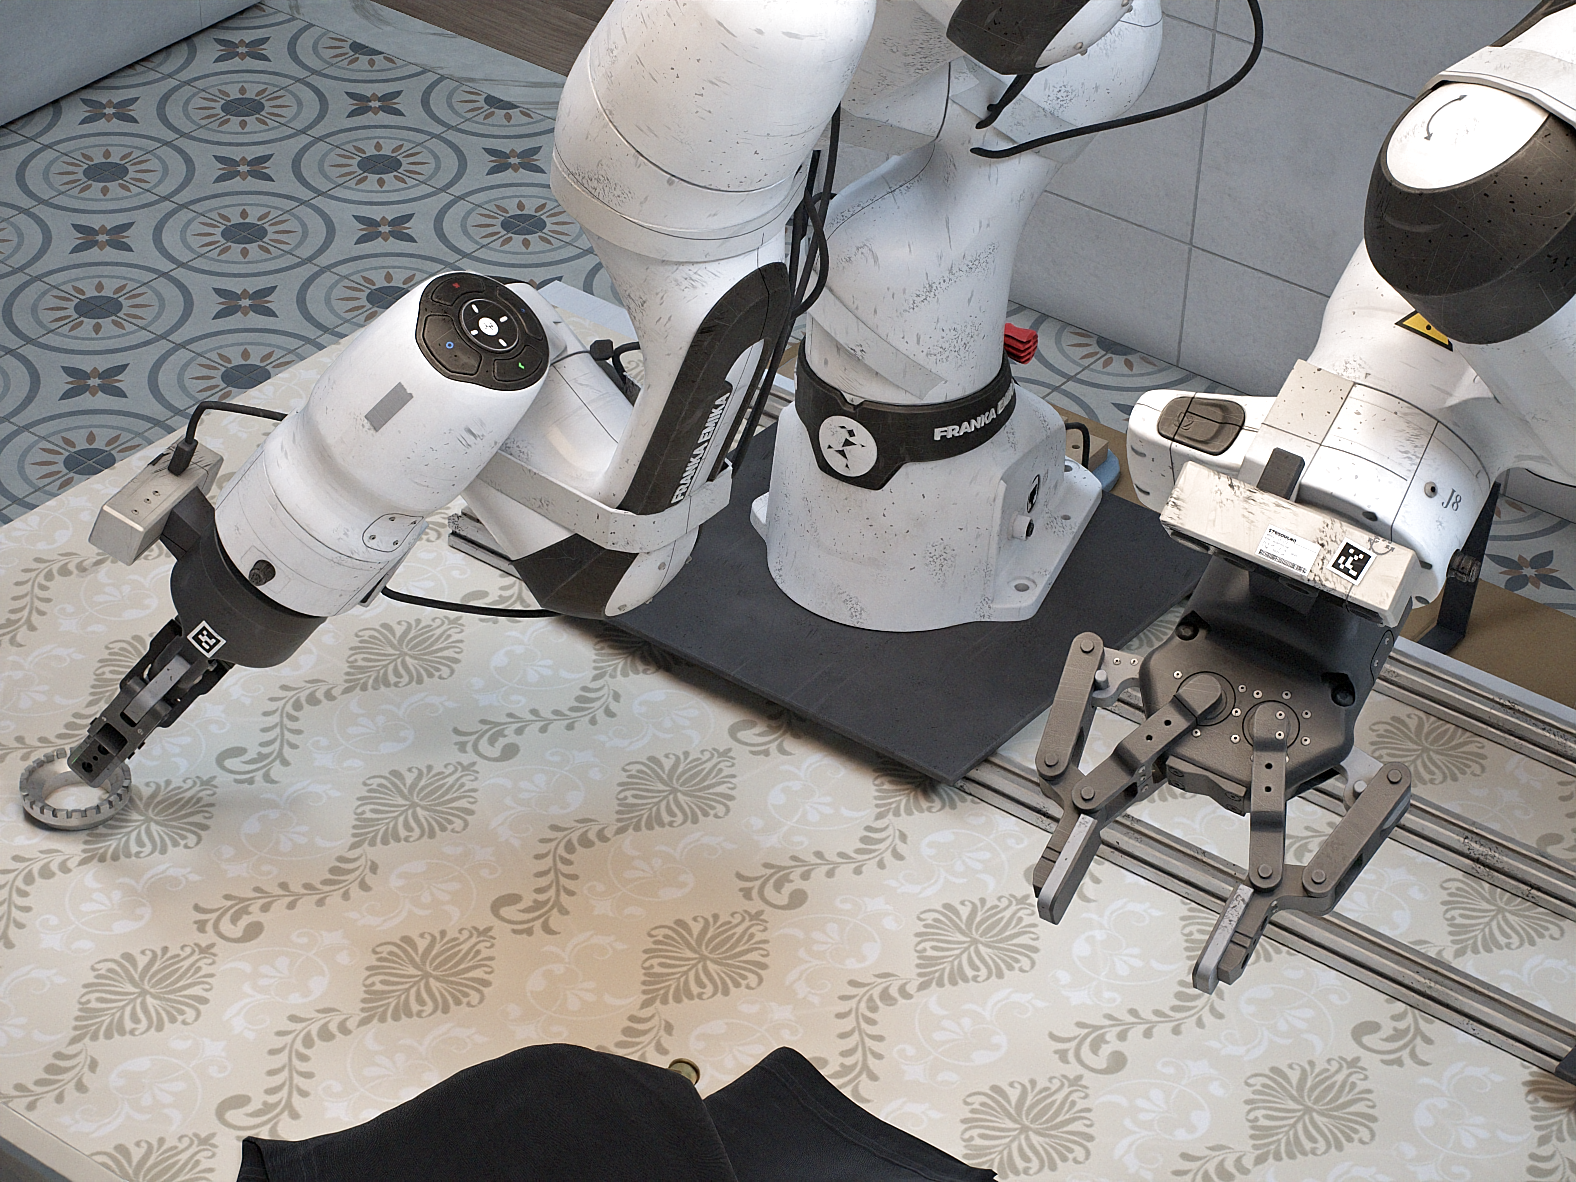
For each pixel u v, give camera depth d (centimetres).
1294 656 130.1
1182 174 376.4
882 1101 172.0
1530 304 122.7
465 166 421.2
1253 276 376.5
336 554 171.7
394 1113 163.7
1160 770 131.7
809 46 150.5
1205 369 386.0
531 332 169.2
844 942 181.7
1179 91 371.9
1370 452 130.8
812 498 199.6
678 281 160.6
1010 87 182.3
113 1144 167.7
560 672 200.4
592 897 184.0
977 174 187.2
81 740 193.6
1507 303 122.7
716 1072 173.3
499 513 175.7
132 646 201.0
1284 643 129.5
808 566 201.0
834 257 191.3
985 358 194.4
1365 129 359.6
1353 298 135.1
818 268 192.6
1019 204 188.7
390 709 196.9
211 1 446.7
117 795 187.3
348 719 196.0
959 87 183.2
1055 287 394.1
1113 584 205.0
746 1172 164.1
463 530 209.0
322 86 437.2
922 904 184.5
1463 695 198.1
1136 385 384.7
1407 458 130.9
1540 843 190.6
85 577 206.5
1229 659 131.6
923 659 198.1
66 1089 170.7
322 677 199.2
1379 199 124.8
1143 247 383.9
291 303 392.9
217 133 425.8
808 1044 175.2
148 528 174.4
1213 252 378.3
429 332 166.2
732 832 188.9
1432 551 131.3
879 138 185.2
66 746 193.1
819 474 198.5
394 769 192.4
